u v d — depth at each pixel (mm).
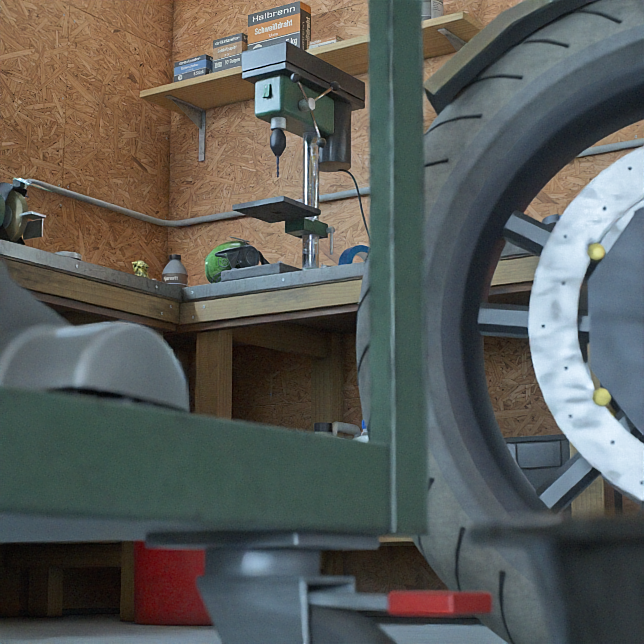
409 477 622
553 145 1143
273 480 543
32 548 3870
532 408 3906
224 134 4688
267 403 4421
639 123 3853
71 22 4464
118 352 545
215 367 3769
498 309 1147
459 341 1124
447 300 1128
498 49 1220
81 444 458
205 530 571
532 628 1065
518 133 1133
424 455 635
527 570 1061
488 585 1076
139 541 3379
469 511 1080
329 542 586
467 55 1145
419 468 630
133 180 4639
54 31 4395
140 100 4709
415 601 549
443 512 1089
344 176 4386
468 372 1124
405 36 658
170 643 2394
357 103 4092
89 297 3512
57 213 4328
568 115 1133
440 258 1127
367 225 4309
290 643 575
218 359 3768
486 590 1078
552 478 1117
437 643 2427
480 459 1100
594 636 258
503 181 1137
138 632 2874
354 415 4232
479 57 1210
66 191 4333
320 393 4232
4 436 430
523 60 1140
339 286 3533
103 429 467
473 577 1082
